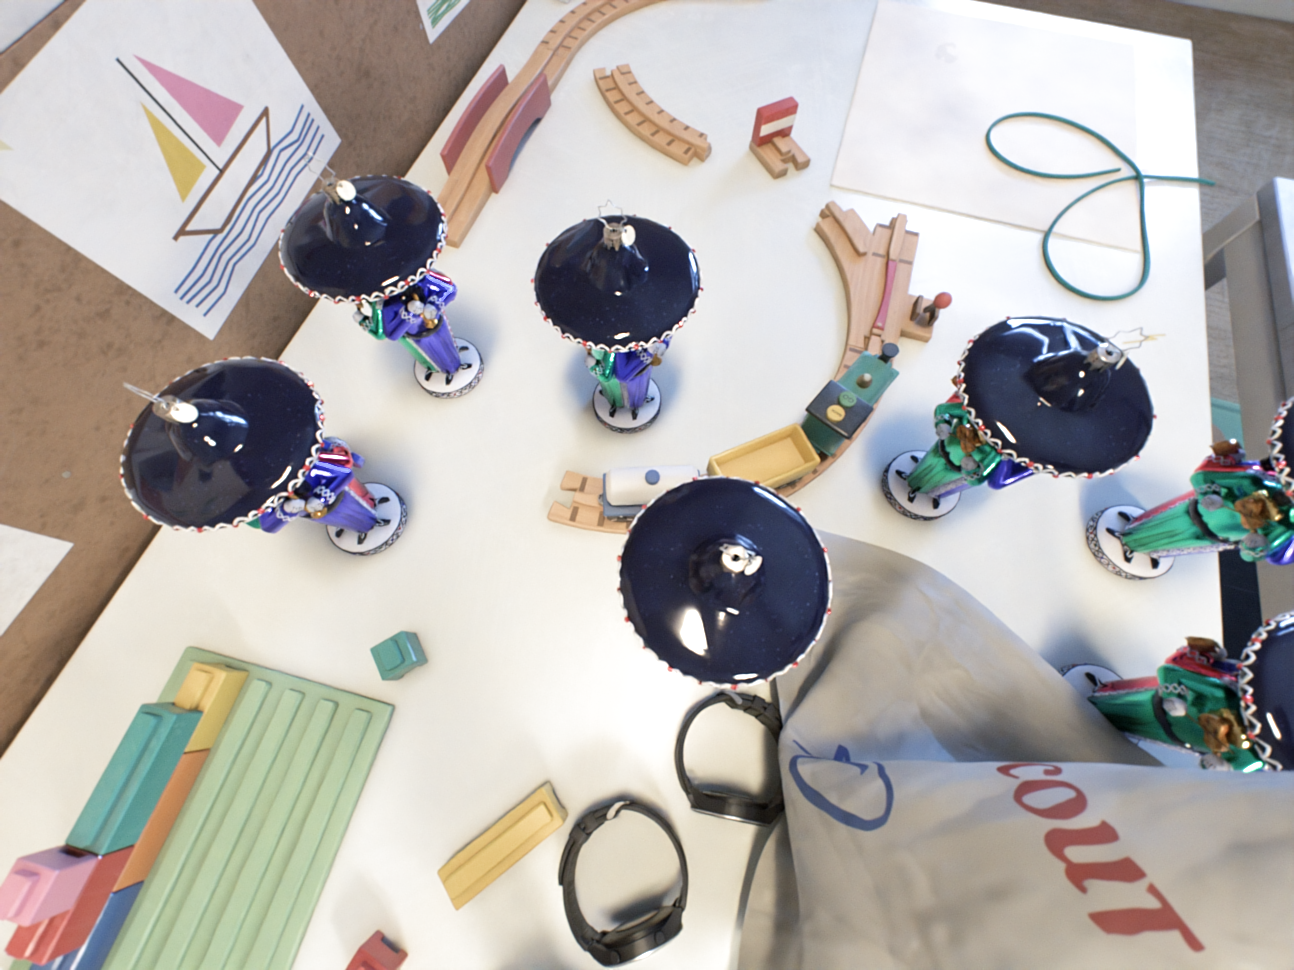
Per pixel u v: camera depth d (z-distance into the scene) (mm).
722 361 416
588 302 263
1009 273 447
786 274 448
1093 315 431
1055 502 373
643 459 386
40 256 278
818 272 448
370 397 406
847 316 432
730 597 201
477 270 450
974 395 246
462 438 393
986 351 253
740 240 461
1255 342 451
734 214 472
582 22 558
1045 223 465
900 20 570
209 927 282
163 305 341
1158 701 261
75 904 253
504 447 390
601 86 521
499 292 442
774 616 207
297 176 403
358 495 330
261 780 303
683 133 489
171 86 310
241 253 380
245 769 309
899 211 473
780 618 207
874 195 480
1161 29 1495
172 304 346
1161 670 254
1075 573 355
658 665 335
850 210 461
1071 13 1523
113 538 355
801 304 436
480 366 407
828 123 514
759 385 408
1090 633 341
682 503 226
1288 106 1378
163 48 300
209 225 353
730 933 285
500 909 289
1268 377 431
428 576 356
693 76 540
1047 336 255
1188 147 501
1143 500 374
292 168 398
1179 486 377
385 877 295
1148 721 266
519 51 556
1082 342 254
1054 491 376
